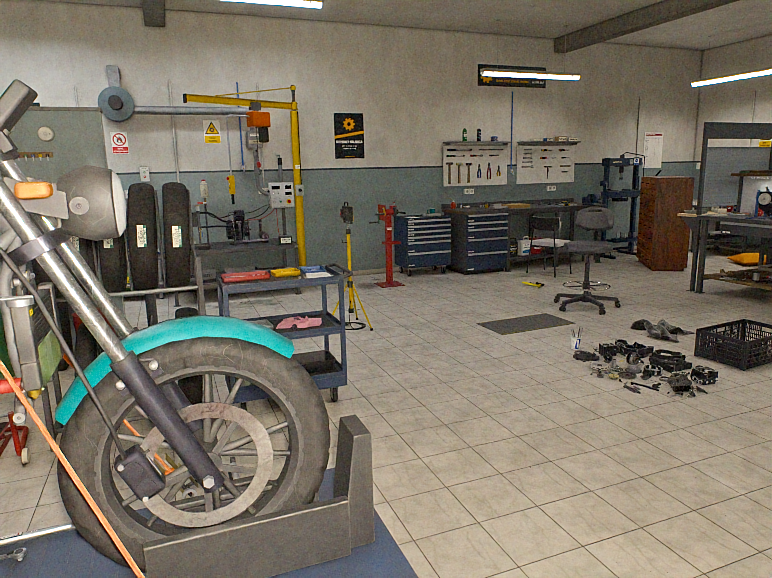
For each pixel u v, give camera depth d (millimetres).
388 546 1414
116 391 1149
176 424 1141
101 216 1056
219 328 1200
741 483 2635
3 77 6170
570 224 9253
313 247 7805
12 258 1023
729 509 2439
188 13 6720
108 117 6440
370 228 8061
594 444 3042
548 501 2533
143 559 1234
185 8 6606
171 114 6739
